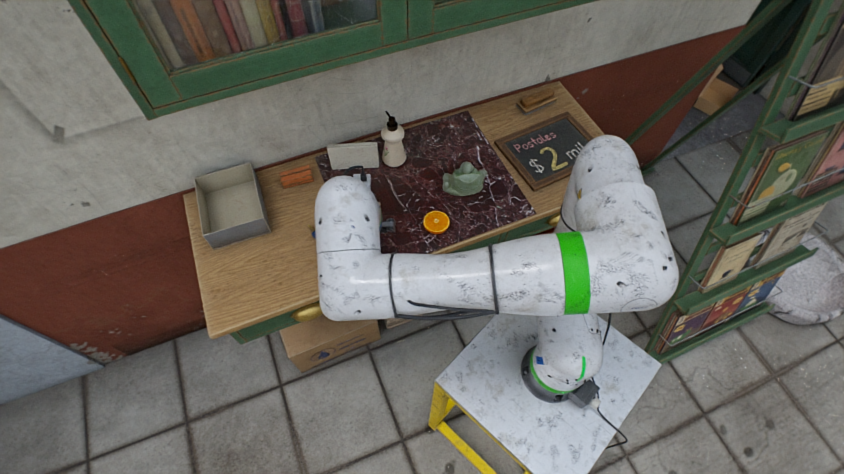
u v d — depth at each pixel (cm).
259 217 129.3
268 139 130.6
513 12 101.5
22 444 177.3
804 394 187.5
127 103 104.7
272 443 178.6
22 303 143.5
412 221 128.6
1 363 162.3
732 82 288.4
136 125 110.2
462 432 180.8
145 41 75.6
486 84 147.5
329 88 124.4
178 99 86.7
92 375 191.9
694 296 155.3
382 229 99.0
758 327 203.0
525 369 116.1
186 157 124.1
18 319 148.9
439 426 169.1
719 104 277.2
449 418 183.6
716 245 139.4
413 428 181.6
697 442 178.3
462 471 173.5
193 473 172.8
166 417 183.4
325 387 189.9
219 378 191.7
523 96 155.3
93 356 185.8
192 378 191.6
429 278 66.7
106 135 109.1
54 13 84.1
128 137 112.0
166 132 115.2
